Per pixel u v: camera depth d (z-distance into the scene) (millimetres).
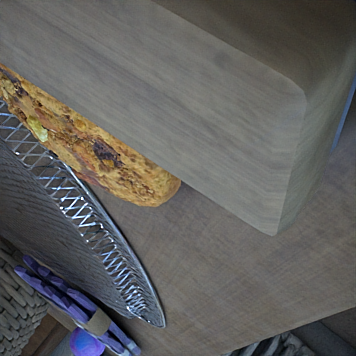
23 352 2005
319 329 2616
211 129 139
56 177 353
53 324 2041
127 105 156
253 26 115
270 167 136
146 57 133
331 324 2571
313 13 115
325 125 130
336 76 115
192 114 139
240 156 140
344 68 116
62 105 241
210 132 140
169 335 513
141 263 398
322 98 115
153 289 423
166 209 300
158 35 124
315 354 2499
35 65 173
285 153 129
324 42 113
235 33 115
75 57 154
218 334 414
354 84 147
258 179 143
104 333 571
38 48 163
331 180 193
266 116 122
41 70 173
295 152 128
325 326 2623
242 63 115
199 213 278
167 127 152
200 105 134
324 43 113
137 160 241
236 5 117
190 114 140
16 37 167
